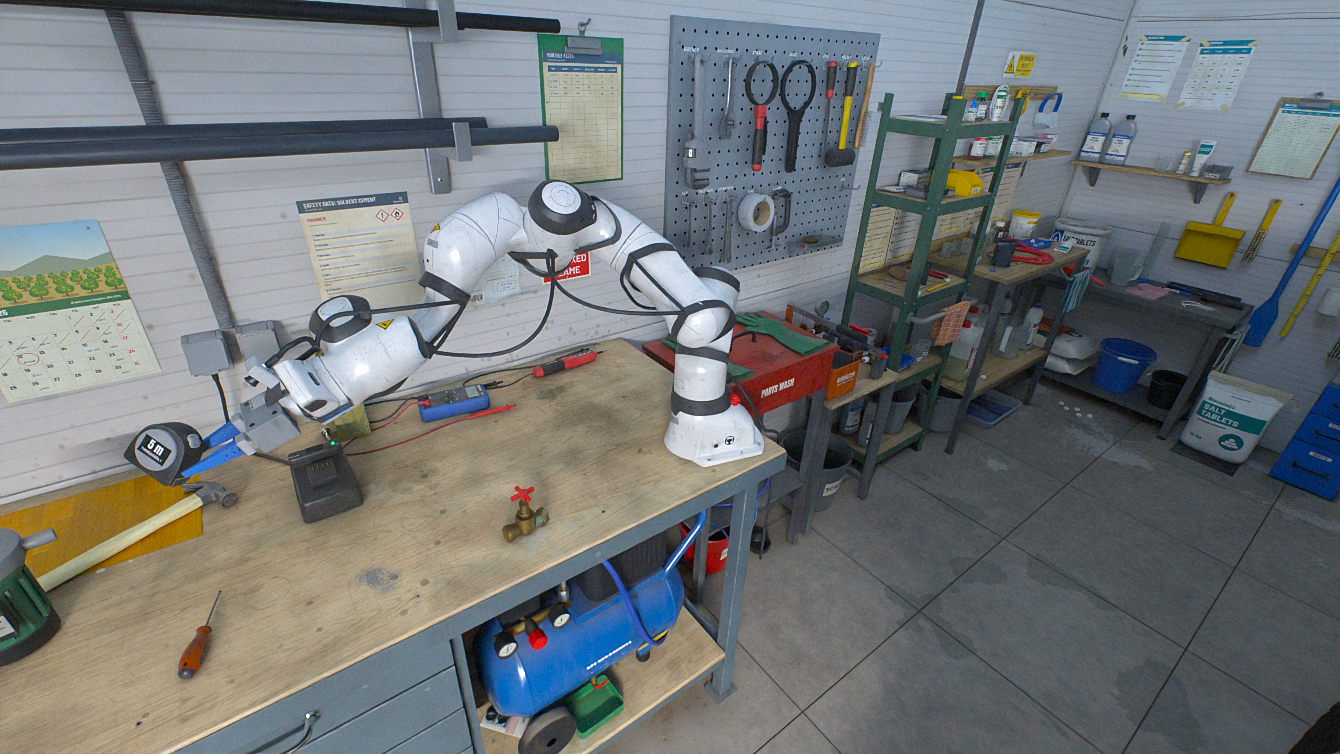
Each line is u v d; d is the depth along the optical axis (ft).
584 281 5.321
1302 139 8.451
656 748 5.152
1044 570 7.153
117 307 3.420
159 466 2.379
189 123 3.295
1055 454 9.333
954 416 9.566
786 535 7.525
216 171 3.449
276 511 3.488
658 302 3.592
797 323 7.561
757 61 5.414
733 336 6.213
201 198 3.458
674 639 5.359
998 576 7.042
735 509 4.552
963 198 7.039
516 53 4.189
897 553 7.316
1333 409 8.238
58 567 2.976
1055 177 10.516
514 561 3.212
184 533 3.302
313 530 3.363
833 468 8.238
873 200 7.278
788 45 5.564
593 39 4.433
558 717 4.262
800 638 6.188
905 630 6.322
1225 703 5.712
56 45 2.888
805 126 6.131
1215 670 6.027
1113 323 11.019
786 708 5.513
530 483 3.797
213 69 3.265
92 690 2.498
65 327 3.318
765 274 6.794
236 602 2.914
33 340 3.260
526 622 4.023
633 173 5.175
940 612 6.547
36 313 3.223
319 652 2.691
